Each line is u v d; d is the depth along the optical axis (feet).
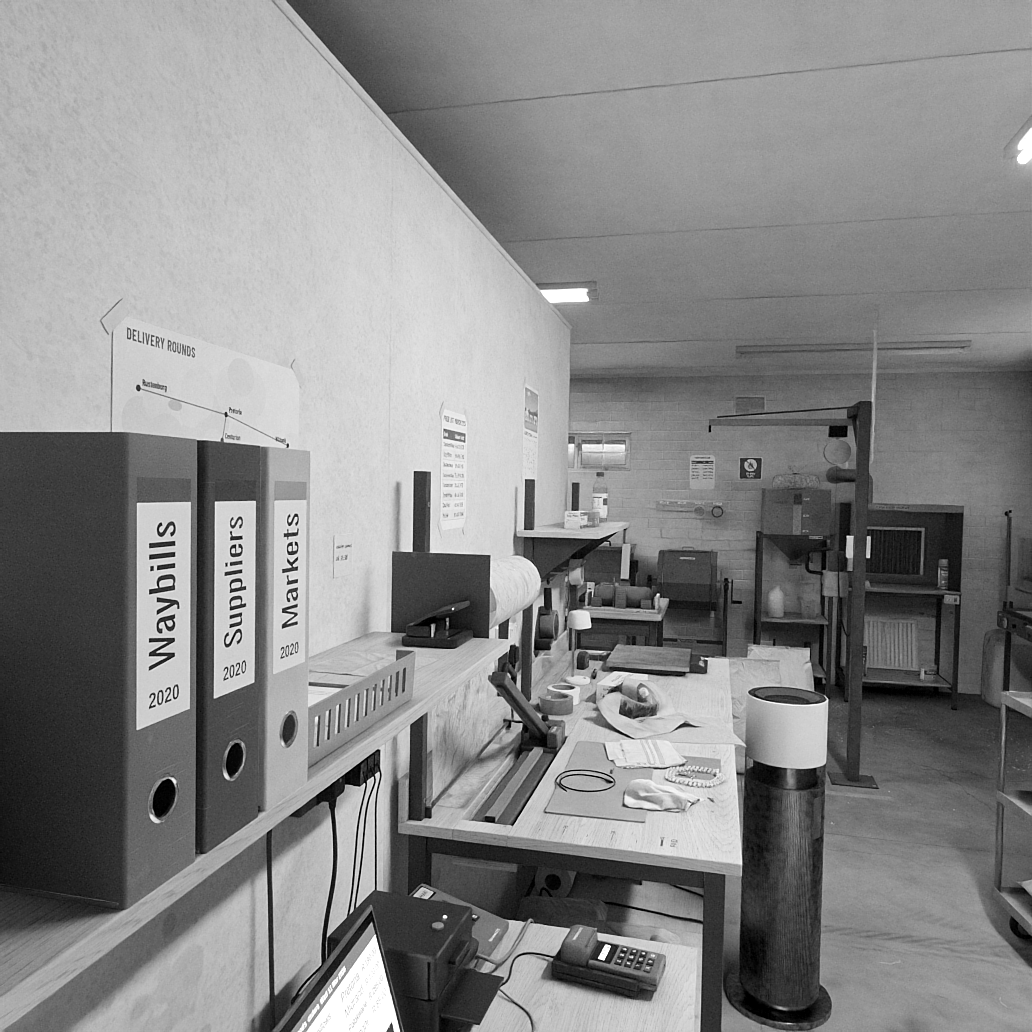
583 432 24.302
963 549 21.870
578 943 4.649
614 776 6.667
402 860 5.997
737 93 7.035
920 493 22.084
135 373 3.124
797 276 12.904
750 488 23.141
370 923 3.820
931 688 22.158
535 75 6.788
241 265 3.801
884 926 10.003
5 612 1.861
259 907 4.098
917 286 13.394
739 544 23.258
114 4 2.978
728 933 9.777
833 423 16.142
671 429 23.622
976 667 21.877
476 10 5.882
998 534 21.658
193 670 2.020
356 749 2.961
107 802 1.810
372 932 3.814
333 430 4.748
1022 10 5.774
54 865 1.849
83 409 2.881
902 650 22.090
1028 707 9.221
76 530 1.809
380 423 5.404
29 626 1.846
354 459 5.032
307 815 4.562
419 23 6.060
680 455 23.582
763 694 8.594
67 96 2.777
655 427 23.730
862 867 11.576
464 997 4.147
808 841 8.113
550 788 6.411
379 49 6.429
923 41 6.185
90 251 2.894
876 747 17.100
